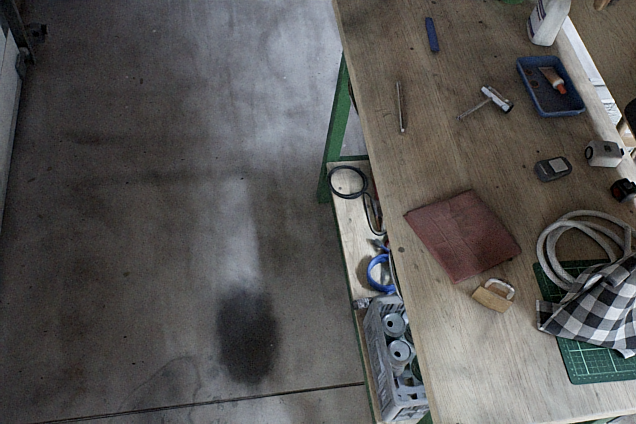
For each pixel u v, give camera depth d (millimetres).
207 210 2120
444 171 1183
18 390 1723
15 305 1854
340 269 2058
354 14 1402
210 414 1751
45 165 2138
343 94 1730
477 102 1296
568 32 2899
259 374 1831
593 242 1134
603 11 1305
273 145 2311
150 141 2250
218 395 1783
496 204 1155
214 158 2244
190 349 1847
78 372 1770
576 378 981
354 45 1345
